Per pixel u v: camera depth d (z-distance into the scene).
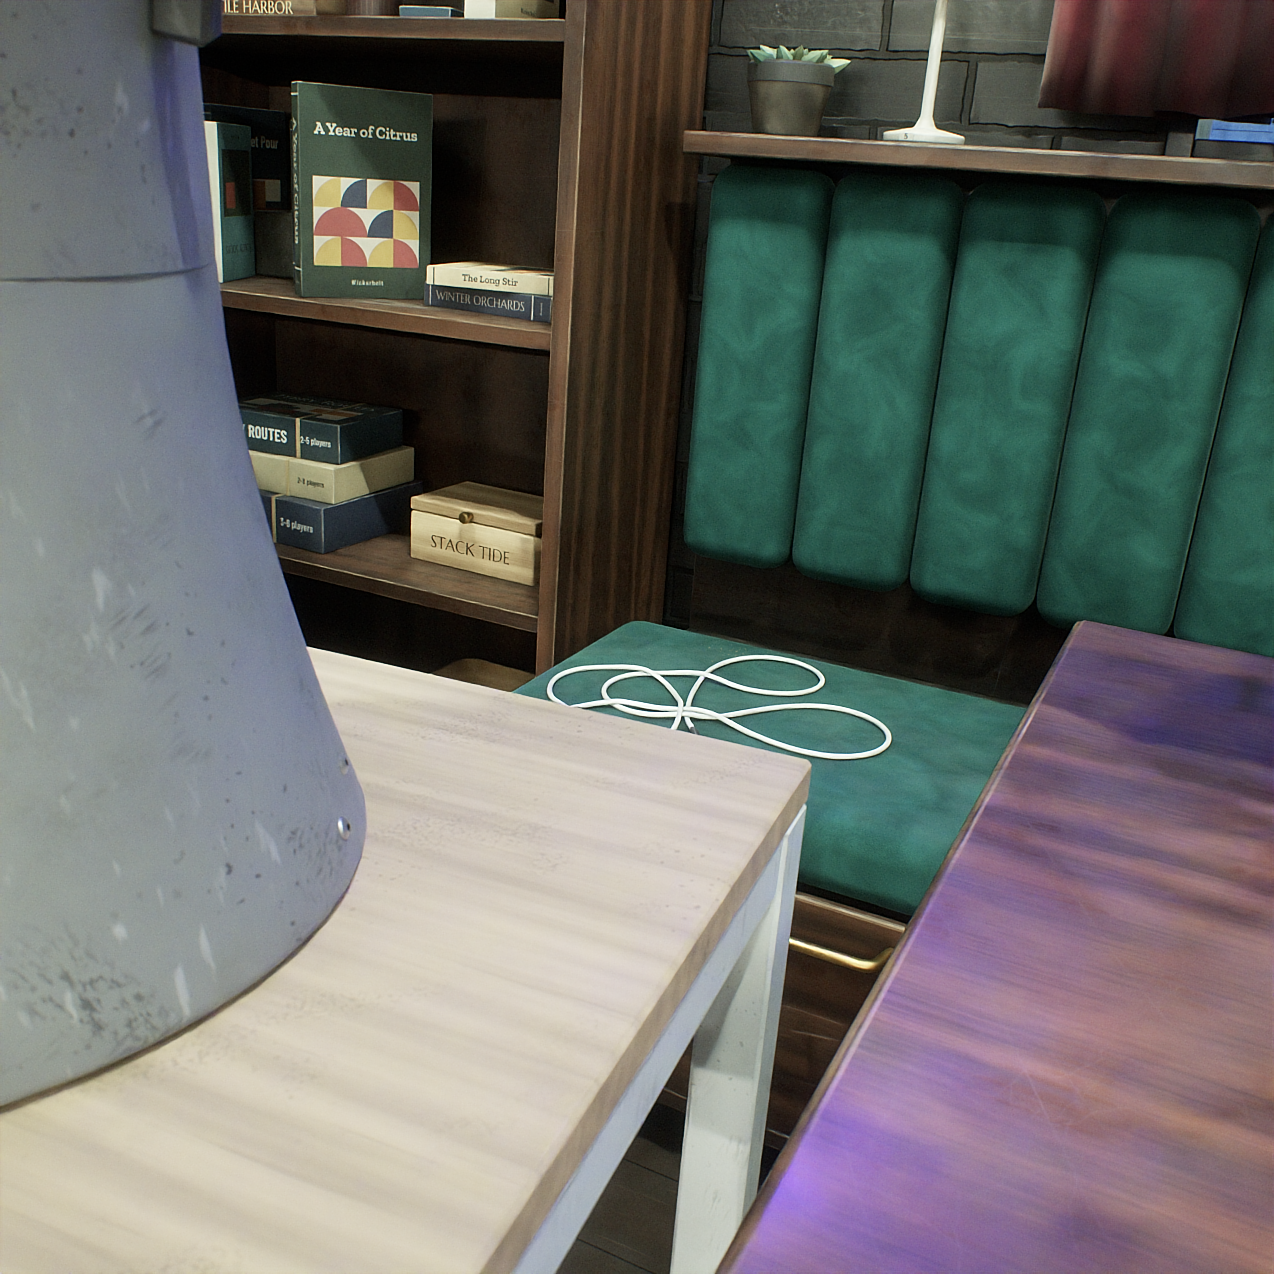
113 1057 0.265
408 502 1.868
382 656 2.075
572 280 1.398
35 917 0.255
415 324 1.509
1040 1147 0.319
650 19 1.431
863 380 1.505
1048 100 1.375
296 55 1.781
